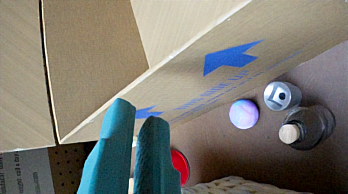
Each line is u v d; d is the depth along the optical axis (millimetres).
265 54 222
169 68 190
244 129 344
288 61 264
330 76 268
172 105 289
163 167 110
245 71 250
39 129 300
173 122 377
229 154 359
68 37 375
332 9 171
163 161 113
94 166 90
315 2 155
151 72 188
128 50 450
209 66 208
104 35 427
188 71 207
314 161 279
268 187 296
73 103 339
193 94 273
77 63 369
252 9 144
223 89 290
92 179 84
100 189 82
